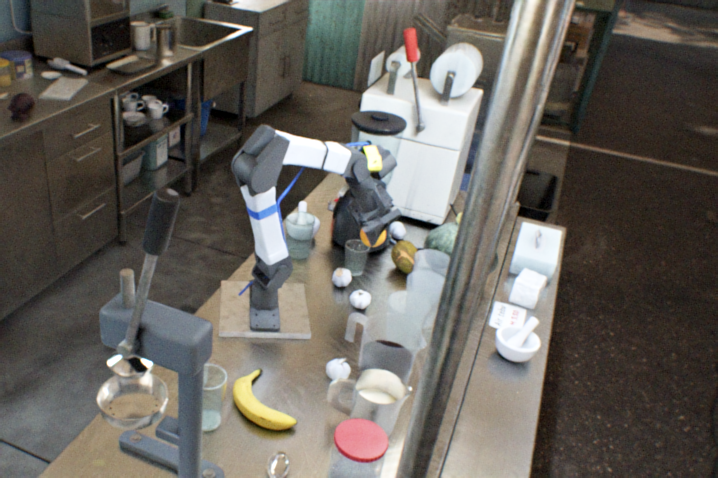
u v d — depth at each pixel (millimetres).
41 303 3008
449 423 1345
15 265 2709
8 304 2736
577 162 4895
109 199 3197
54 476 1170
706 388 2817
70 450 1221
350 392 1403
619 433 2556
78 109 2781
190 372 937
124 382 1111
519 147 511
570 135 5382
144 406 1070
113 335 968
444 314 600
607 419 2617
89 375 2631
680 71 7402
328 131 5090
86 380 2606
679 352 3018
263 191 1382
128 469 1194
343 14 5715
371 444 1137
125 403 1073
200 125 3859
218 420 1309
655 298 3391
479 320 1654
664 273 3611
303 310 1614
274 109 5432
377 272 1812
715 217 4240
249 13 4584
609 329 3134
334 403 1311
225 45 3821
